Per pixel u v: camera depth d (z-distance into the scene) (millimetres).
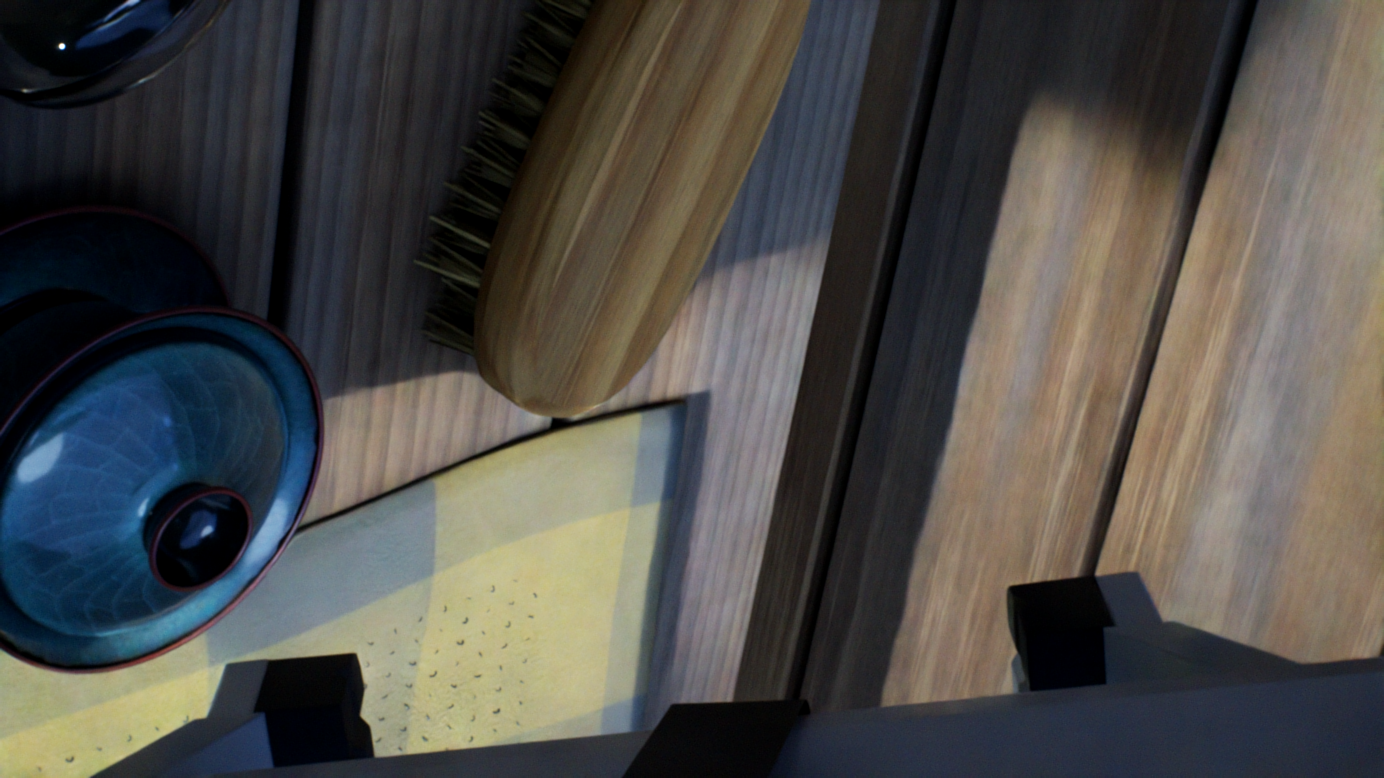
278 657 786
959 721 246
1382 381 906
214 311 626
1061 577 1033
